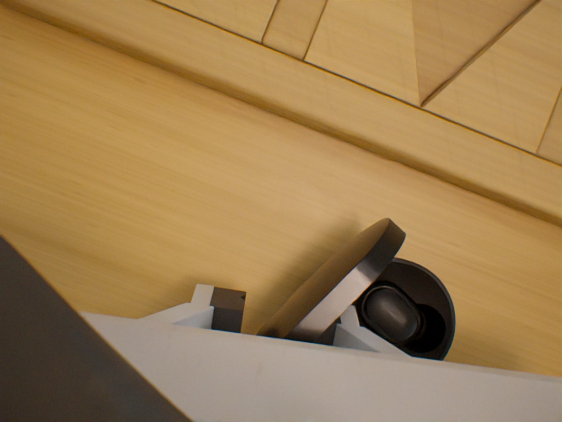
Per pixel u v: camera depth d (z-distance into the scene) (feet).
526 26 0.747
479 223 0.804
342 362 0.515
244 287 0.784
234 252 0.783
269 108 0.770
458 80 0.741
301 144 0.788
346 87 0.732
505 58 0.745
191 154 0.779
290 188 0.787
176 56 0.719
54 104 0.767
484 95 0.743
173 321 0.594
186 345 0.504
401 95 0.737
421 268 0.738
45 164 0.767
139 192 0.774
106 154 0.772
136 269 0.774
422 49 0.778
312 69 0.730
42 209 0.766
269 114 0.785
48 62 0.767
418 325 0.738
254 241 0.784
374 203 0.795
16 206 0.764
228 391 0.456
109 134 0.772
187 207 0.778
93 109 0.770
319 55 0.730
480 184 0.745
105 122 0.771
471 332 0.803
